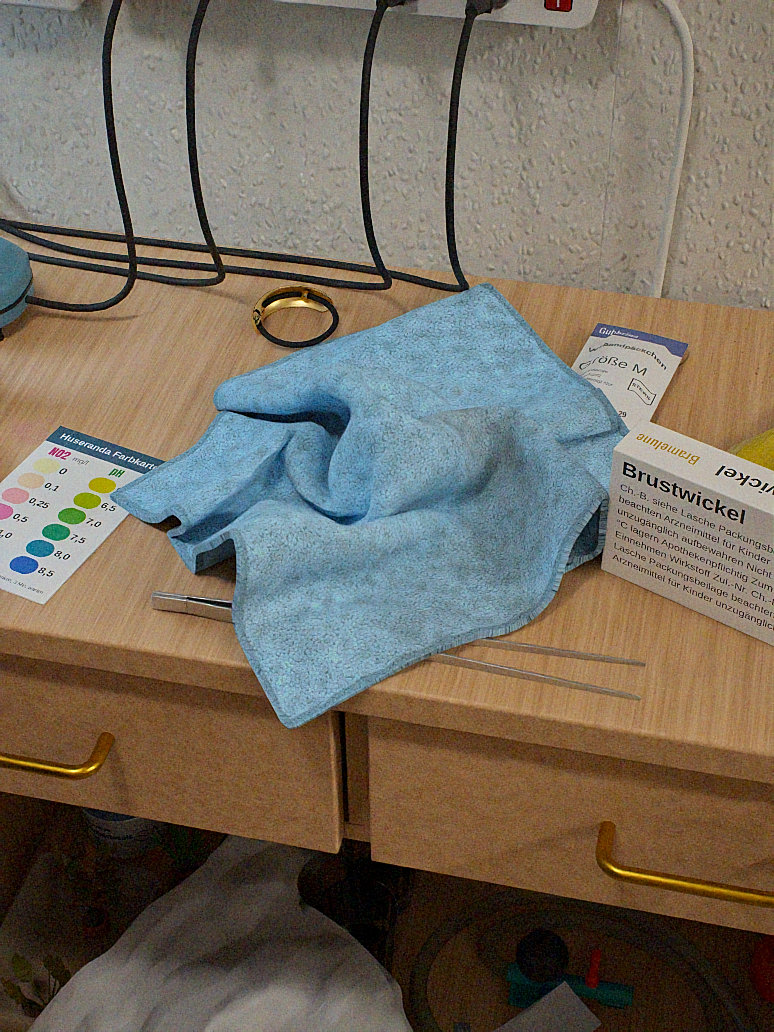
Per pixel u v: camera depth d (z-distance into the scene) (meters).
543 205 1.134
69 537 0.962
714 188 1.096
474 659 0.888
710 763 0.852
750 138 1.067
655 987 1.446
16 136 1.196
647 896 0.956
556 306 1.134
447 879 1.533
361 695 0.880
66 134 1.185
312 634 0.887
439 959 1.470
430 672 0.882
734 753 0.843
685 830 0.910
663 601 0.920
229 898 1.409
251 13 1.090
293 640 0.886
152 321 1.125
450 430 0.938
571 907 1.509
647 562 0.913
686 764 0.857
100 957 1.380
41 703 0.968
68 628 0.909
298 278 1.156
